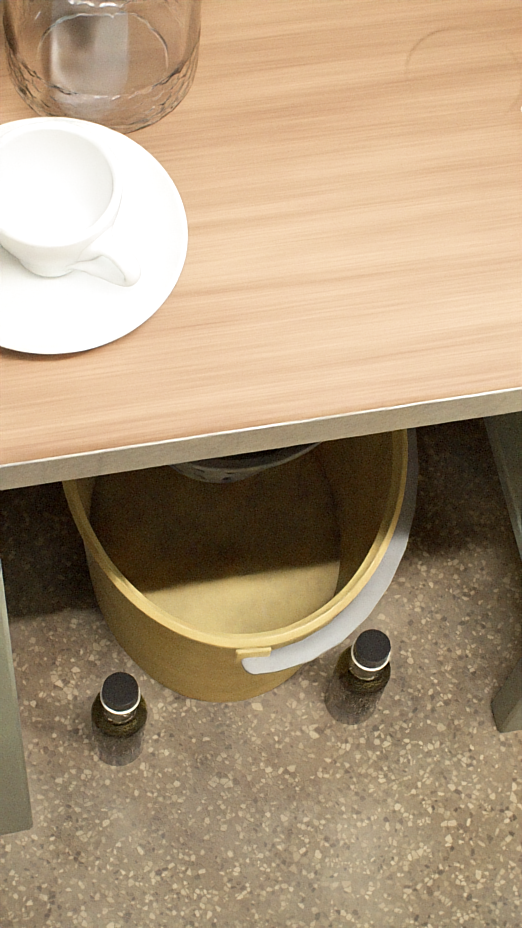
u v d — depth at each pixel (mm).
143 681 1650
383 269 910
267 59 952
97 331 867
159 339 885
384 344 894
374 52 959
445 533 1728
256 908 1580
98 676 1648
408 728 1652
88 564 1623
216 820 1607
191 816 1606
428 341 896
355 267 909
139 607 1418
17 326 867
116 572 1438
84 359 878
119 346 882
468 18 973
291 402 878
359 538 1603
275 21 962
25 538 1693
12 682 1218
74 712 1634
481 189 932
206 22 958
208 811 1609
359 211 922
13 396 868
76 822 1597
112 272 860
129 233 895
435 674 1674
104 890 1576
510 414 1532
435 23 970
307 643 1435
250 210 917
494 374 892
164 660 1560
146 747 1627
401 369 889
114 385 874
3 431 861
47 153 868
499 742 1654
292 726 1645
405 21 969
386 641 1523
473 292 909
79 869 1581
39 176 877
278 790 1621
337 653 1674
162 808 1607
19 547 1689
